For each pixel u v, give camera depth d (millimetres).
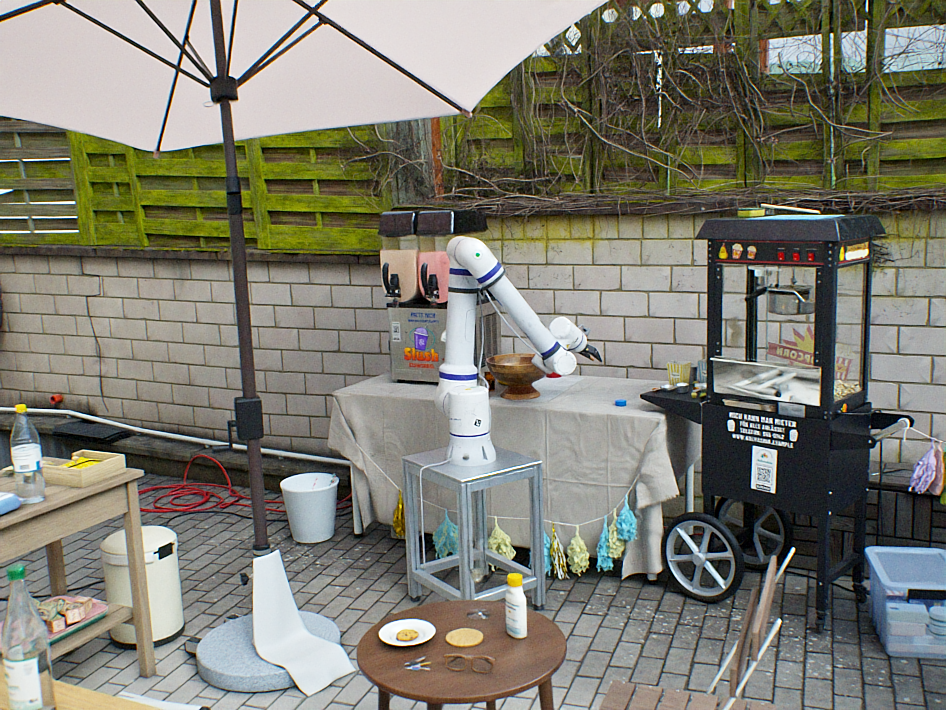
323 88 4331
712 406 3892
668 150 4735
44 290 6707
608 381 4749
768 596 2171
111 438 6171
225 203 5979
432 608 2837
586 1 3521
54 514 3182
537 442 4293
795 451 3682
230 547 4830
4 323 6951
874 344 4353
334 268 5591
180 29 3879
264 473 5703
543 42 3813
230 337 6030
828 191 4299
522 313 3946
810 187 4447
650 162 4755
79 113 4205
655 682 3411
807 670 3455
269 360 5923
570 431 4211
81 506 3276
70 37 3705
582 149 4930
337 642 3643
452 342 4035
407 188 5347
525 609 2622
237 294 3422
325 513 4824
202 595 4277
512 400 4421
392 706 3319
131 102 4259
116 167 6329
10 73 3796
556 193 5002
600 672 3494
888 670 3435
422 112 4588
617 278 4839
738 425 3827
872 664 3480
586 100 4837
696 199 4712
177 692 3463
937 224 4156
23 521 3080
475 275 3891
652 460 4040
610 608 4002
